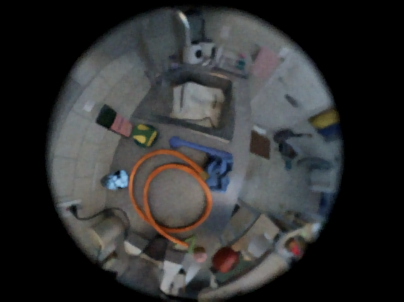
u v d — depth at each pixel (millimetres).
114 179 197
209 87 474
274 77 437
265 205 1030
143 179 269
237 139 300
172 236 204
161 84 345
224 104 455
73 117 77
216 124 462
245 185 1117
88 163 160
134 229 221
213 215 246
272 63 305
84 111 106
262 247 203
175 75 380
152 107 330
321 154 685
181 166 256
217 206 253
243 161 284
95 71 76
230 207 251
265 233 285
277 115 873
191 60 377
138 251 139
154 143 272
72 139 90
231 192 262
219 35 289
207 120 467
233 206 251
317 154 794
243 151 291
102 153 221
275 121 1000
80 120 103
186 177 273
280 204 992
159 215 243
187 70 400
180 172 276
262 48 236
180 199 258
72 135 88
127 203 246
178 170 277
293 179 1101
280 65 289
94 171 189
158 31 135
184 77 451
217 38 323
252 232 303
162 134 302
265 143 1250
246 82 386
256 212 371
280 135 1079
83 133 124
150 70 283
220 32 259
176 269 126
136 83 258
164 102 402
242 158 286
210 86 488
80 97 76
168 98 421
